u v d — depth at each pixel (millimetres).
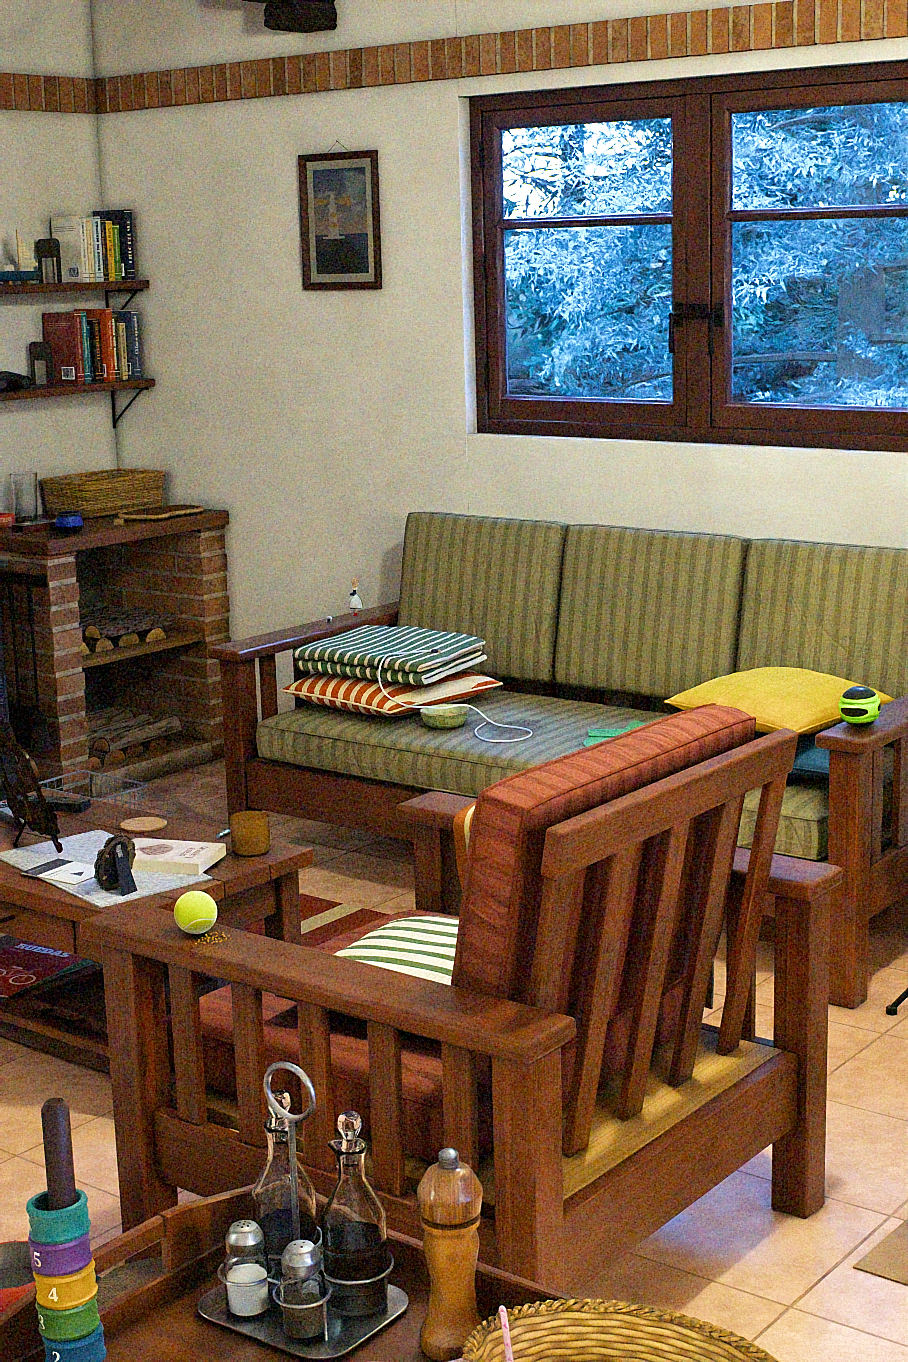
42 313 6229
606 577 5109
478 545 5368
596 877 2795
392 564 5886
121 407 6494
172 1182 3078
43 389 6002
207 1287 1736
